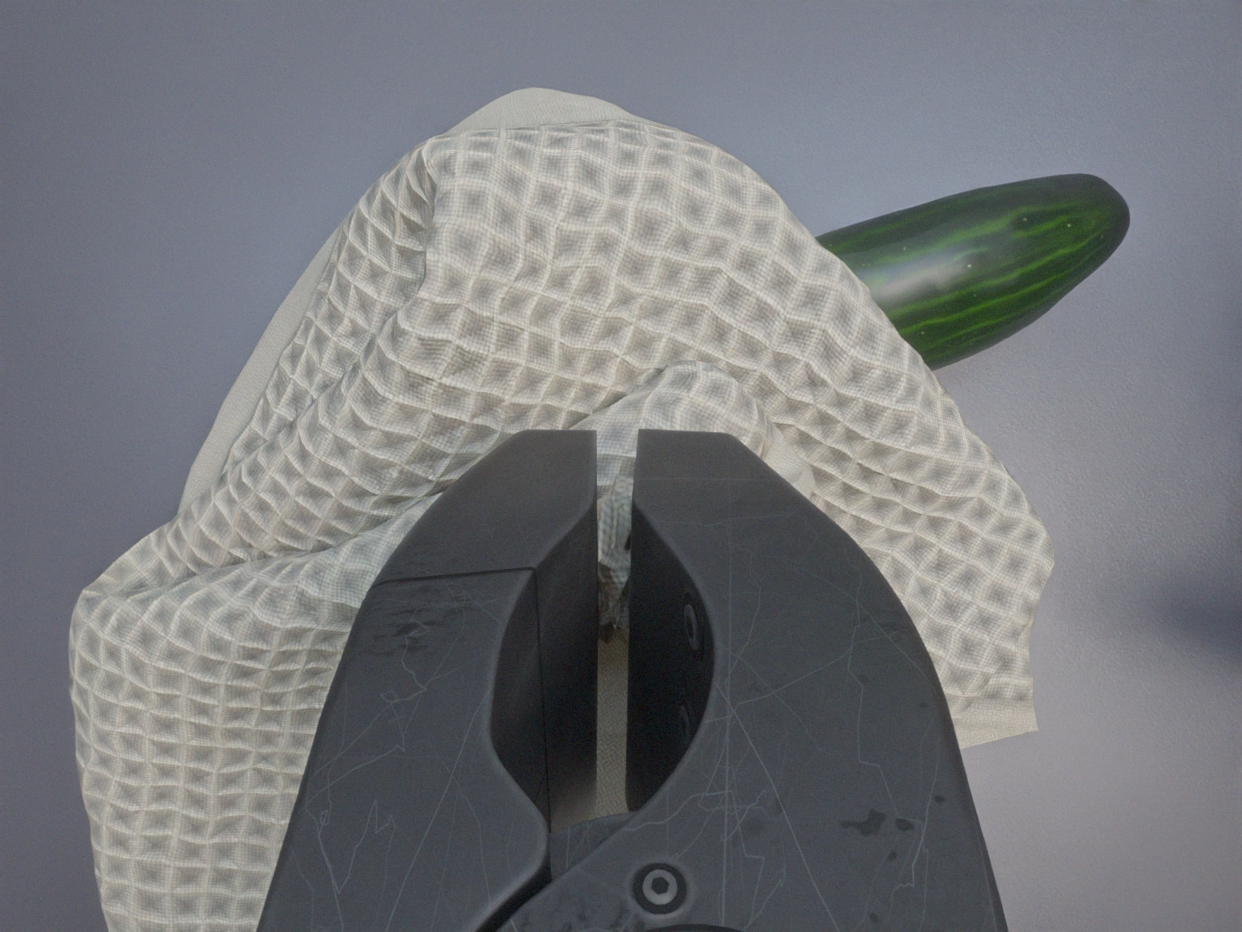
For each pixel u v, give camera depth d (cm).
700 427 18.7
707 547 12.4
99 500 25.0
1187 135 25.3
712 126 25.3
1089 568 24.9
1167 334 25.1
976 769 24.7
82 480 25.0
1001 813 24.7
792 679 10.4
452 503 13.3
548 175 18.6
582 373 19.7
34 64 25.3
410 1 25.4
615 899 8.5
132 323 25.1
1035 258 21.7
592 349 19.6
